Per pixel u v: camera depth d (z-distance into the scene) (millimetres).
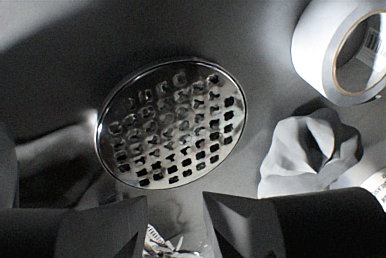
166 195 372
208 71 282
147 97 290
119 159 317
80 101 271
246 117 329
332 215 55
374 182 508
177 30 266
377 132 454
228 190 405
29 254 51
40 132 273
